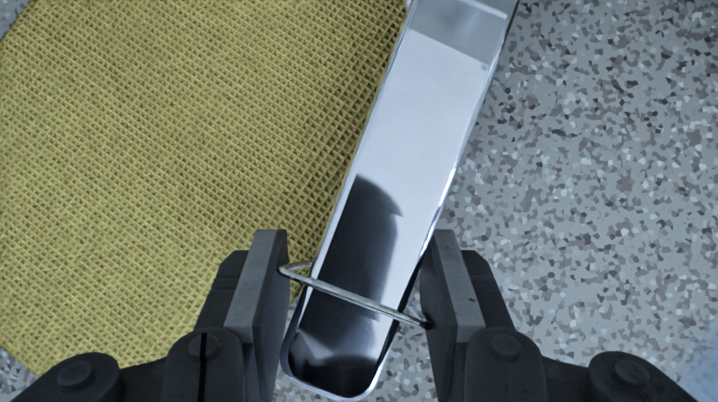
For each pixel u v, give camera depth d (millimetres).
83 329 191
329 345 105
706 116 187
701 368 180
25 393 74
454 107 106
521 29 194
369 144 106
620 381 76
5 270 194
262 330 91
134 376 84
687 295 183
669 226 185
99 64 199
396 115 106
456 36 105
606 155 188
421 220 106
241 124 194
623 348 182
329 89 193
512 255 187
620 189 187
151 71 198
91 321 191
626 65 190
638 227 185
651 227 185
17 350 192
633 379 75
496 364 80
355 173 106
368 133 106
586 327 184
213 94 196
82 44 200
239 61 196
